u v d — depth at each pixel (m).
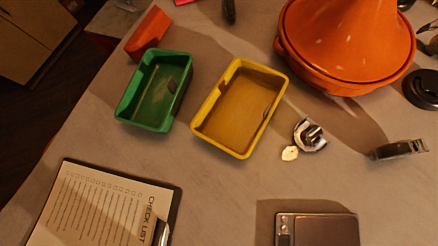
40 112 1.502
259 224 0.350
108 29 0.743
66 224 0.381
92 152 0.439
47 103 1.527
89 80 1.553
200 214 0.368
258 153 0.398
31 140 1.414
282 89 0.384
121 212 0.379
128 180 0.402
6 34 1.309
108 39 0.763
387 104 0.401
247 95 0.441
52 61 1.672
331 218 0.325
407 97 0.396
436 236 0.308
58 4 1.509
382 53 0.343
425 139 0.365
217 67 0.481
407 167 0.351
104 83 0.507
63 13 1.565
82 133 0.461
